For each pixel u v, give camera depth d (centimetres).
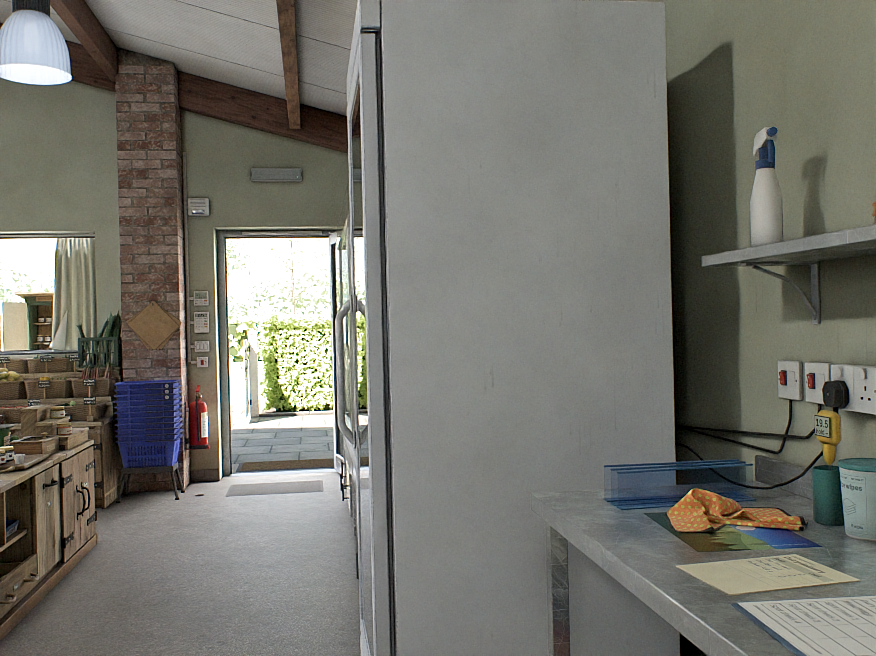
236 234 749.7
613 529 158.5
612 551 143.4
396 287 200.0
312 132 725.6
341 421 263.7
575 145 206.3
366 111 199.3
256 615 382.2
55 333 713.7
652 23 209.2
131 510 614.0
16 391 648.1
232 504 626.4
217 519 578.0
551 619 188.8
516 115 204.2
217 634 359.6
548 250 205.3
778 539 148.3
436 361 201.3
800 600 114.7
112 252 713.4
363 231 203.2
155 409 647.3
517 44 204.2
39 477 416.1
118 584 434.4
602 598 207.2
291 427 1102.7
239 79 693.1
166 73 687.1
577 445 206.3
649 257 209.0
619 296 207.9
